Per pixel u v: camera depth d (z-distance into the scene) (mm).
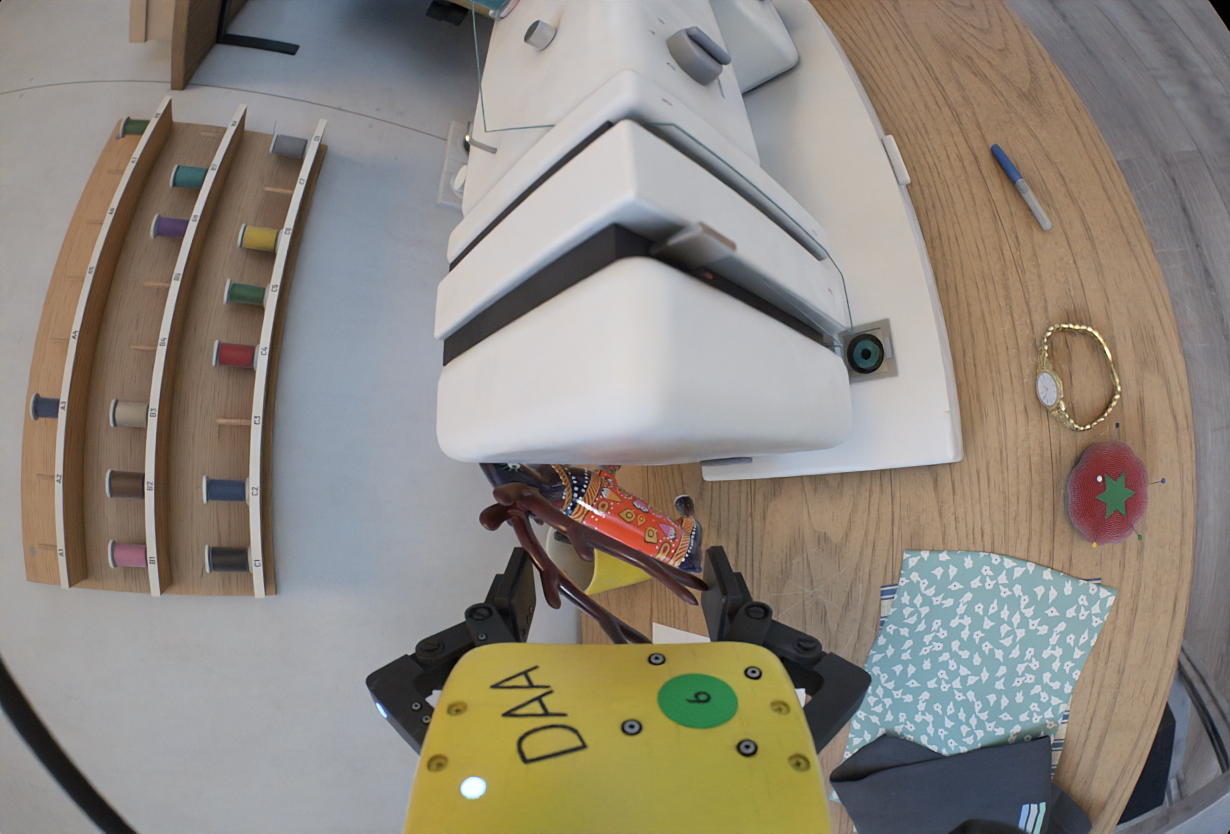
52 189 163
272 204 362
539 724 93
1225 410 247
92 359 225
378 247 458
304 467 388
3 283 131
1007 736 180
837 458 238
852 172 228
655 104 94
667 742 87
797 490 344
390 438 453
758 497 372
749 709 96
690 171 99
